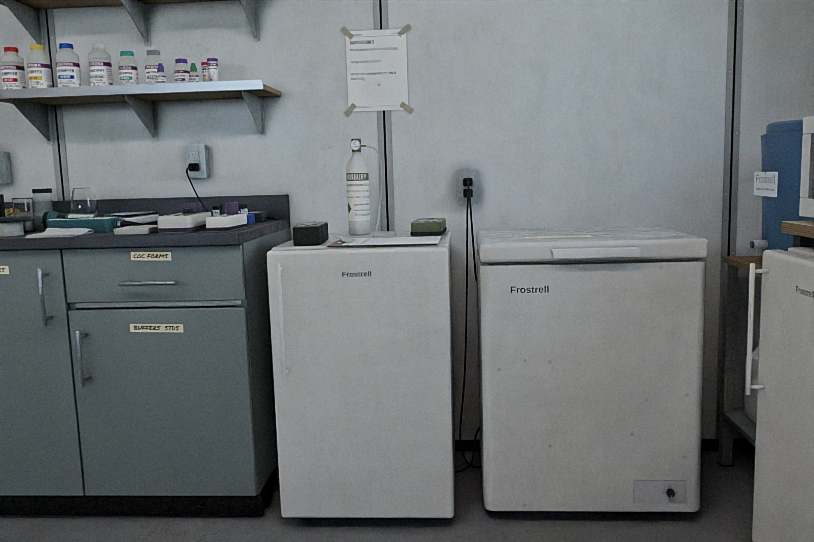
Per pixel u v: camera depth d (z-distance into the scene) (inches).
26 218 84.94
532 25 97.66
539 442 82.50
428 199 101.82
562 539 80.37
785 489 67.30
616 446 81.97
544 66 98.30
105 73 95.92
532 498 83.48
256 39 100.10
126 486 85.22
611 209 100.34
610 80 97.98
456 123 100.12
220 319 81.64
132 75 95.21
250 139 102.31
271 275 79.98
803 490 63.72
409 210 102.21
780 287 67.51
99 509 89.26
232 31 100.40
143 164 103.82
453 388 98.80
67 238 80.65
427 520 85.66
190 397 83.16
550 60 98.14
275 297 80.29
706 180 98.96
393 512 82.87
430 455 81.64
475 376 104.89
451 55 98.90
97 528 86.05
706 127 98.00
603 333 80.29
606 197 100.16
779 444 68.39
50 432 84.91
